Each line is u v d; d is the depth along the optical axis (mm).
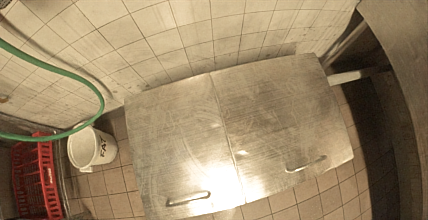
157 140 456
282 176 432
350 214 731
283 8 419
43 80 345
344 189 769
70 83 435
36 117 495
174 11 352
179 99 482
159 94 486
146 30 381
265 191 424
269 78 495
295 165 438
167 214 411
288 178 430
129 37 380
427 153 254
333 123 463
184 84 492
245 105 476
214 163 442
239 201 419
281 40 597
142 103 481
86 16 254
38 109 456
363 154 810
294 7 418
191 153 448
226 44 552
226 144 453
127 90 643
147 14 331
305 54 516
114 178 797
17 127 463
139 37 395
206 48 546
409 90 307
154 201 419
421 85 255
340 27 546
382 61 770
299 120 466
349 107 876
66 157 817
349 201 751
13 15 118
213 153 448
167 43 462
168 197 422
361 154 810
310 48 702
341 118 466
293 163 439
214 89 498
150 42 431
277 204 768
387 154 801
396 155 780
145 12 323
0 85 219
